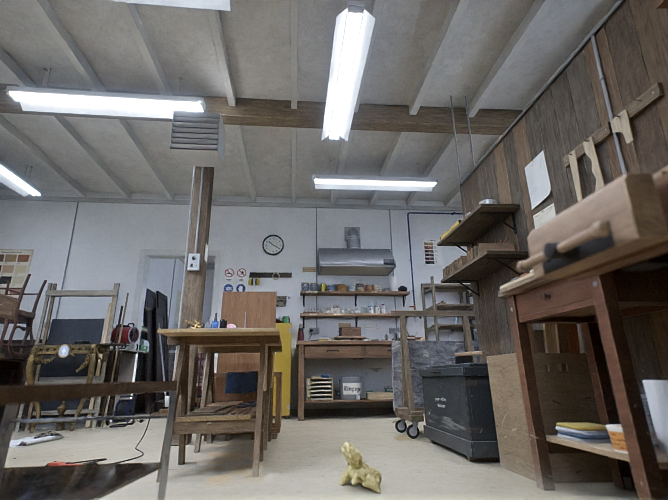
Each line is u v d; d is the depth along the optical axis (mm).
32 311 5027
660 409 1460
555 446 1821
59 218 5790
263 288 5750
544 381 2012
